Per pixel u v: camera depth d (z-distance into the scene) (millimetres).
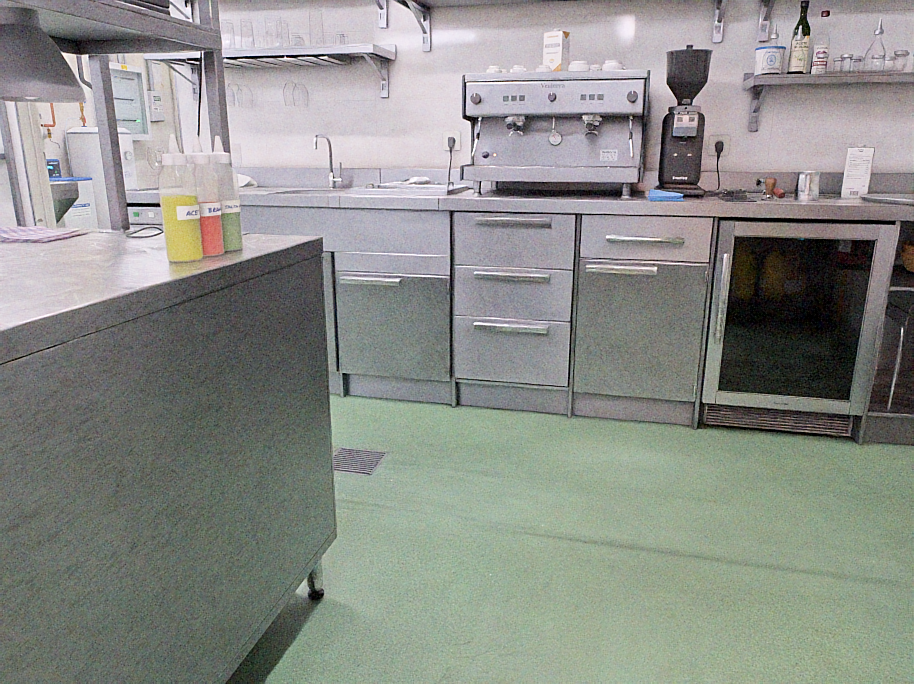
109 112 1516
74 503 867
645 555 1903
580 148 2832
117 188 1554
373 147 3383
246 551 1288
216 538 1187
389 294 2891
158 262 1172
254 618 1335
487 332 2832
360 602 1705
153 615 1034
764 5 2827
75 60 5694
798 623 1632
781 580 1794
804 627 1619
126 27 1139
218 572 1200
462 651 1540
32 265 1140
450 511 2131
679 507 2157
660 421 2818
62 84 1137
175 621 1088
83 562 889
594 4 2984
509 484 2303
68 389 846
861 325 2487
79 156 5500
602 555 1903
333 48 2988
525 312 2771
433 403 3030
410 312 2890
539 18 3051
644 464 2450
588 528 2038
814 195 2543
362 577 1804
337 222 2862
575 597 1725
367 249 2861
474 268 2773
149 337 984
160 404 1018
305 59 3081
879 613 1668
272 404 1349
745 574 1819
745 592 1746
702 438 2670
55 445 832
